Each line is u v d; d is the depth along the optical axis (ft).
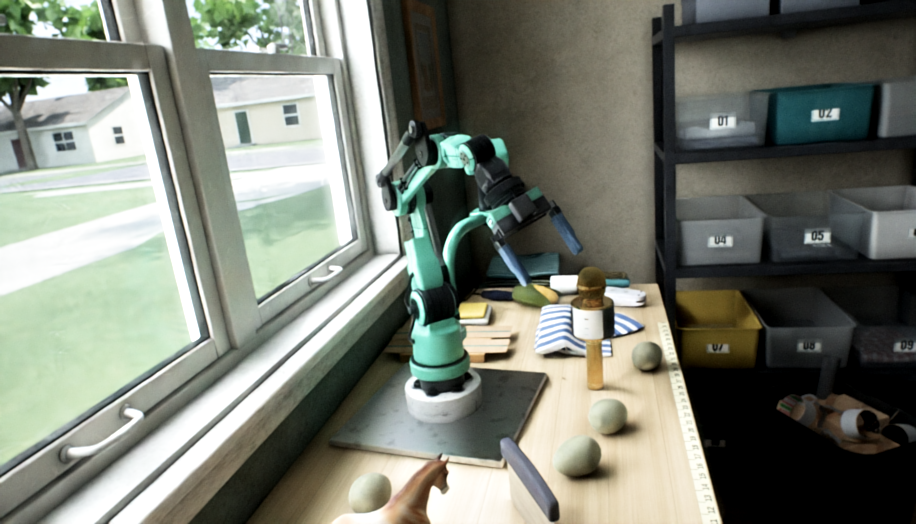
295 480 3.235
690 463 3.014
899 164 6.705
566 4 6.966
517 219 2.584
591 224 7.693
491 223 2.633
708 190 7.250
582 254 7.839
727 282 7.535
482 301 5.693
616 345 4.447
